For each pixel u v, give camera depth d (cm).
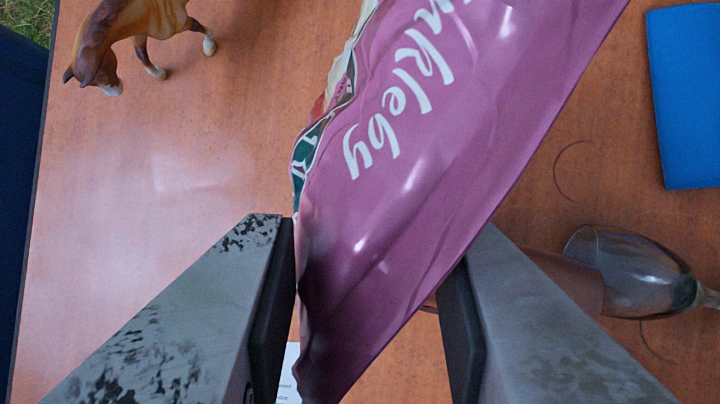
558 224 44.4
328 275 9.4
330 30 45.6
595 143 44.3
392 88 10.3
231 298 7.4
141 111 46.4
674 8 42.7
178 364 6.3
